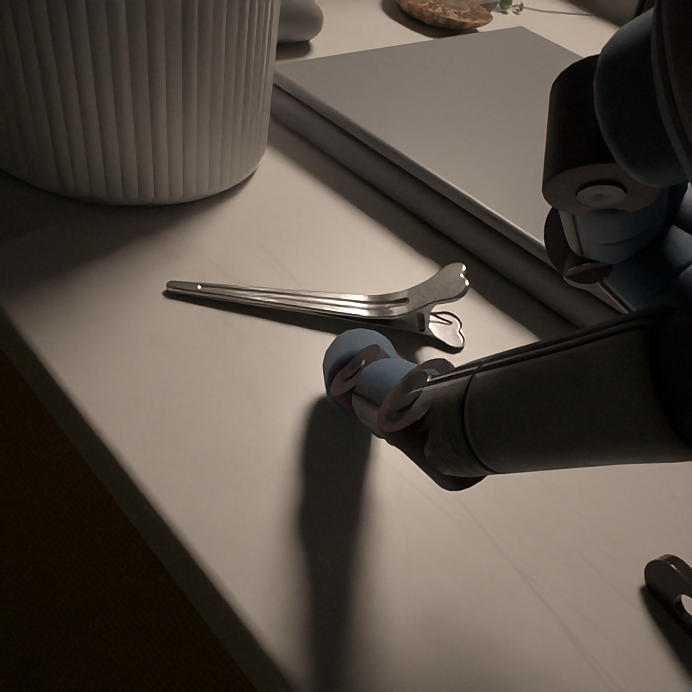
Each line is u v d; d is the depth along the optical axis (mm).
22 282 167
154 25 161
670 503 168
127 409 147
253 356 169
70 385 148
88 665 297
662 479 173
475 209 214
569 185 81
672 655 136
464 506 151
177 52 169
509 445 86
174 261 188
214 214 210
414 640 125
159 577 306
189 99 181
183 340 166
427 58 305
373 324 185
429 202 227
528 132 269
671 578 140
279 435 152
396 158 227
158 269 184
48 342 155
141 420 146
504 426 85
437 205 225
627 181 78
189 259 190
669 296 99
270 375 165
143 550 311
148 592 304
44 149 181
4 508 332
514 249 213
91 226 190
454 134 249
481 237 218
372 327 189
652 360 70
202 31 169
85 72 164
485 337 199
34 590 315
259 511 137
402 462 156
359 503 144
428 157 229
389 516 144
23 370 167
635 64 66
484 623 131
